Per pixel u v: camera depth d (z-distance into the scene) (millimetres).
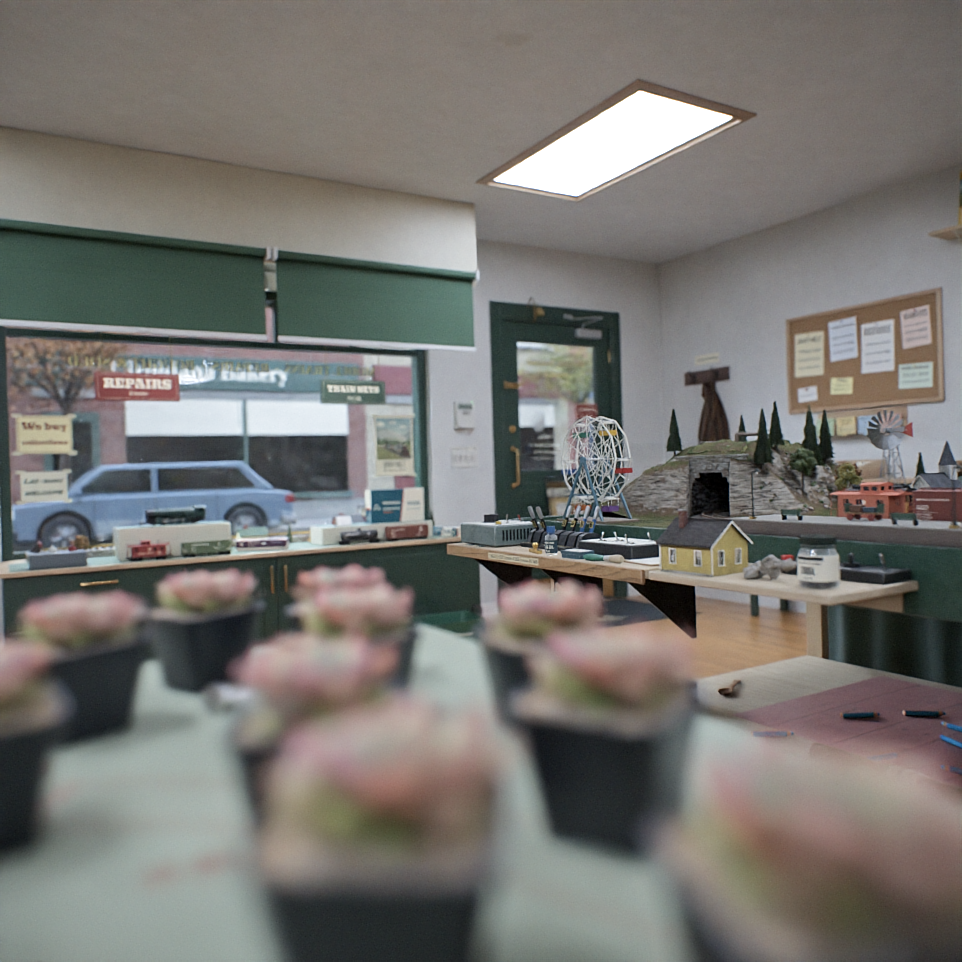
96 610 538
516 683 495
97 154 3832
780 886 179
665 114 3720
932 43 3159
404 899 221
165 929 310
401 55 3127
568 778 358
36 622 522
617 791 345
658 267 6494
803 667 3011
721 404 5936
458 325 4808
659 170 4437
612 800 347
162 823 405
